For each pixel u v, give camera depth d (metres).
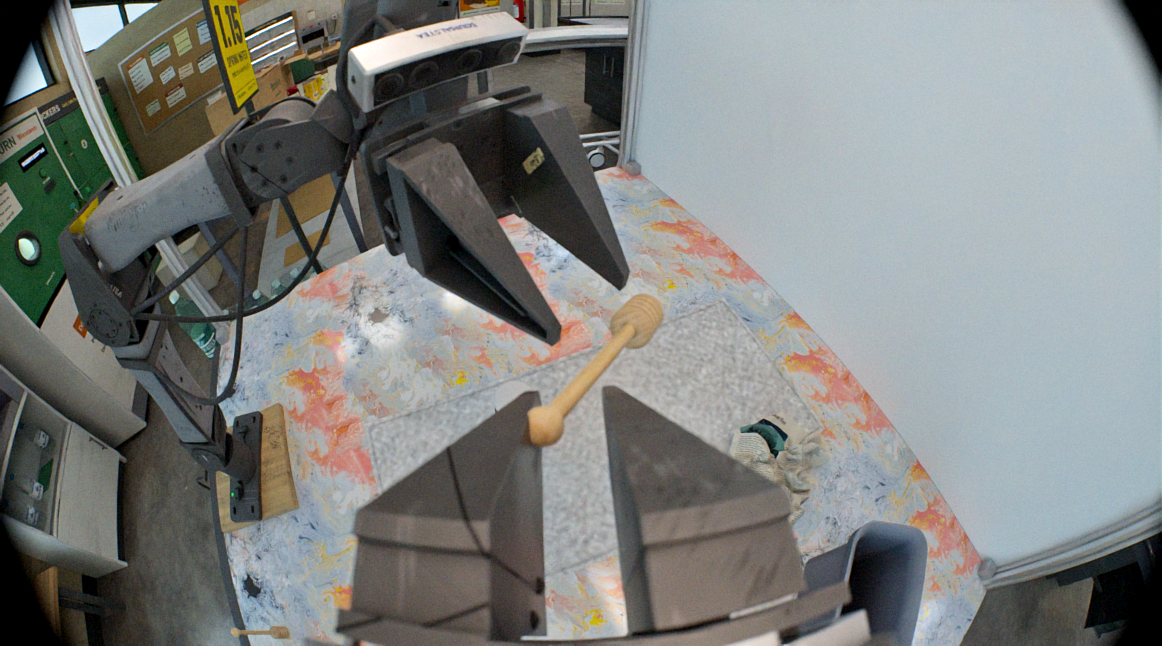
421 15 0.148
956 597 0.268
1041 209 0.177
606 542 0.406
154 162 1.471
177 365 0.229
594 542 0.406
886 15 0.249
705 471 0.065
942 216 0.321
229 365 0.517
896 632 0.200
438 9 0.152
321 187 1.864
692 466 0.068
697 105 0.644
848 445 0.480
